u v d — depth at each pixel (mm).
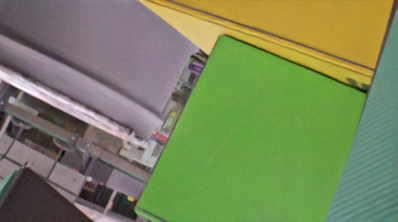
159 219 230
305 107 226
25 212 90
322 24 216
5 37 2386
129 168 3604
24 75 2363
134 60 2450
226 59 235
